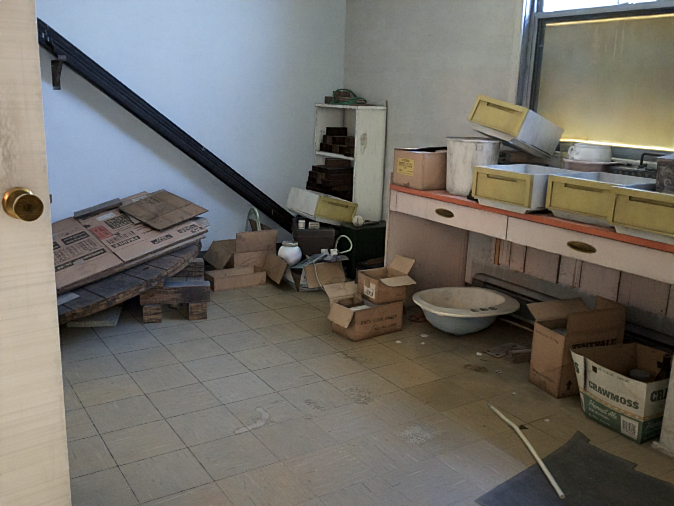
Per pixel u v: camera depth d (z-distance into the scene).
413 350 3.122
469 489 2.033
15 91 1.296
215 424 2.374
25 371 1.420
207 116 4.282
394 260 3.458
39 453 1.477
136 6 3.899
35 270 1.390
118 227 3.630
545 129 3.136
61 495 1.531
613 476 2.124
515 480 2.085
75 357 2.913
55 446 1.498
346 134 4.702
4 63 1.274
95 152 3.954
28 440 1.455
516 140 3.082
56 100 3.776
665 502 1.997
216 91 4.279
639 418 2.318
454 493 2.010
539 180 2.665
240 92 4.369
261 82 4.435
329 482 2.045
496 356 3.062
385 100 4.395
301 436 2.312
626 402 2.341
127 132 4.030
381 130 4.384
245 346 3.102
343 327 3.252
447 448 2.265
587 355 2.620
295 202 4.332
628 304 3.022
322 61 4.651
